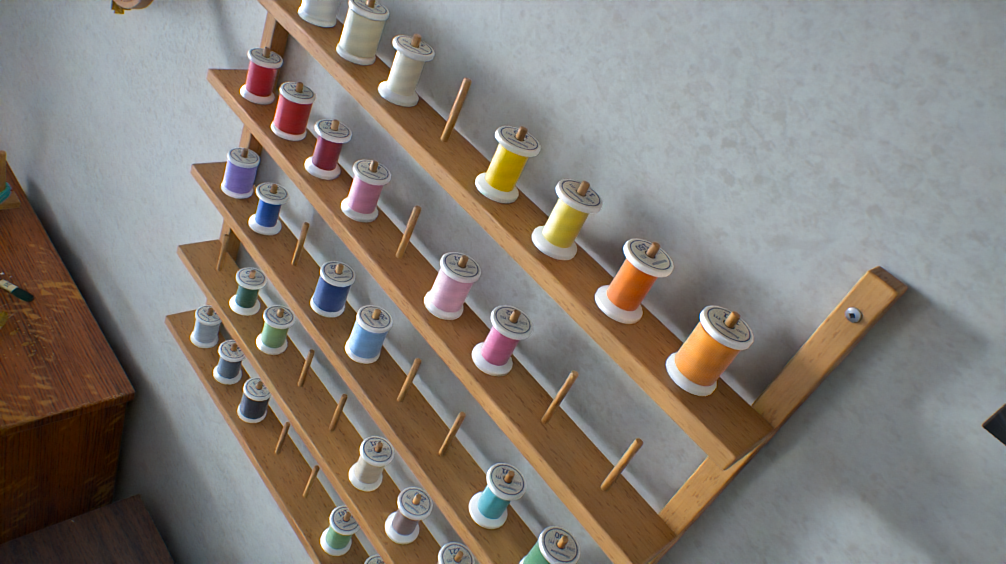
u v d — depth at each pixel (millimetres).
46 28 1042
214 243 742
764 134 360
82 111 1001
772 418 366
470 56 486
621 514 413
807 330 362
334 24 535
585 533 490
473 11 477
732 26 361
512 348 455
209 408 881
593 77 423
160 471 1037
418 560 560
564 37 432
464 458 527
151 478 1068
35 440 944
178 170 825
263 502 823
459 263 471
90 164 1015
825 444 366
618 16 404
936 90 307
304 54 617
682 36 380
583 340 462
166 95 812
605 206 433
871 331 341
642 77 401
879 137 325
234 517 886
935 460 332
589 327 382
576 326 464
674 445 428
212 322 742
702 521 424
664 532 415
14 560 914
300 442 740
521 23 452
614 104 416
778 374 360
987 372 312
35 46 1089
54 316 1014
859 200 335
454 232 527
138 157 896
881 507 352
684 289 406
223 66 714
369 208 530
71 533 964
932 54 305
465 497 502
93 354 991
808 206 351
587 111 430
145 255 935
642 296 381
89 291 1114
